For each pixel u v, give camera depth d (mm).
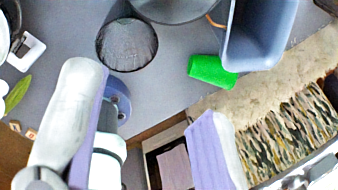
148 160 1755
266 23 342
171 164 1526
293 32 478
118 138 384
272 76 541
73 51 405
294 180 1199
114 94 453
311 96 1201
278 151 1165
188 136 78
